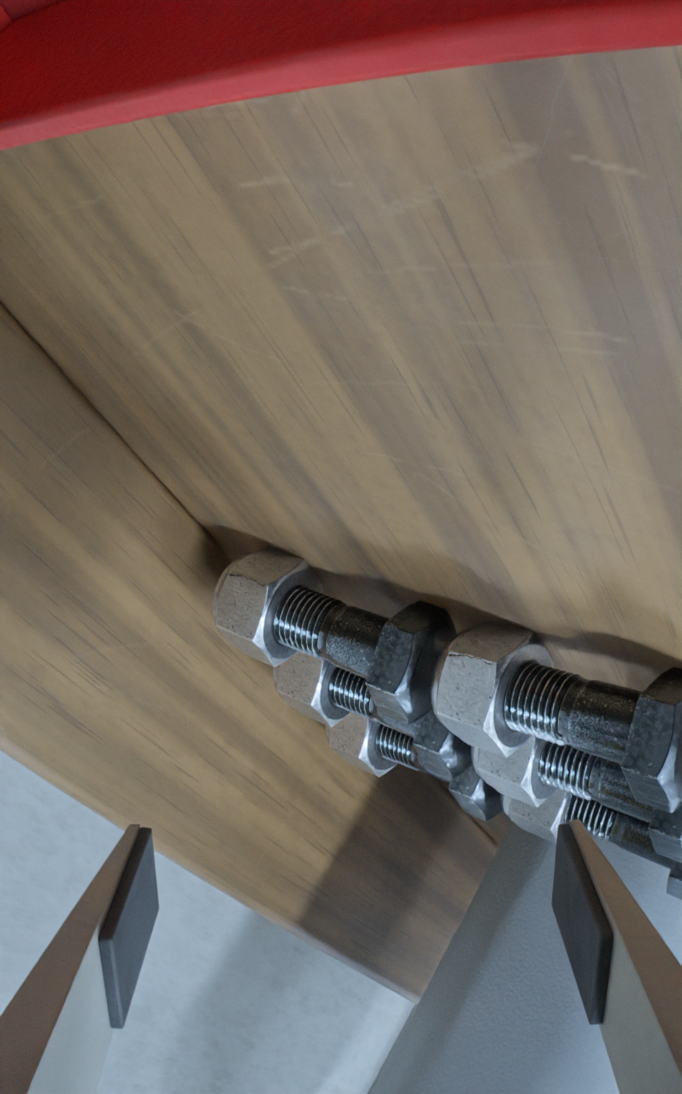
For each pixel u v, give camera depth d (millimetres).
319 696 243
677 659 175
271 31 65
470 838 371
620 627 176
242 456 197
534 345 123
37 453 203
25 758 214
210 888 296
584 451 136
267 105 109
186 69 68
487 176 102
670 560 148
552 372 125
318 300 138
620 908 134
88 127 77
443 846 356
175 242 143
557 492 149
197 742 253
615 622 175
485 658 190
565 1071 232
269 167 118
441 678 196
